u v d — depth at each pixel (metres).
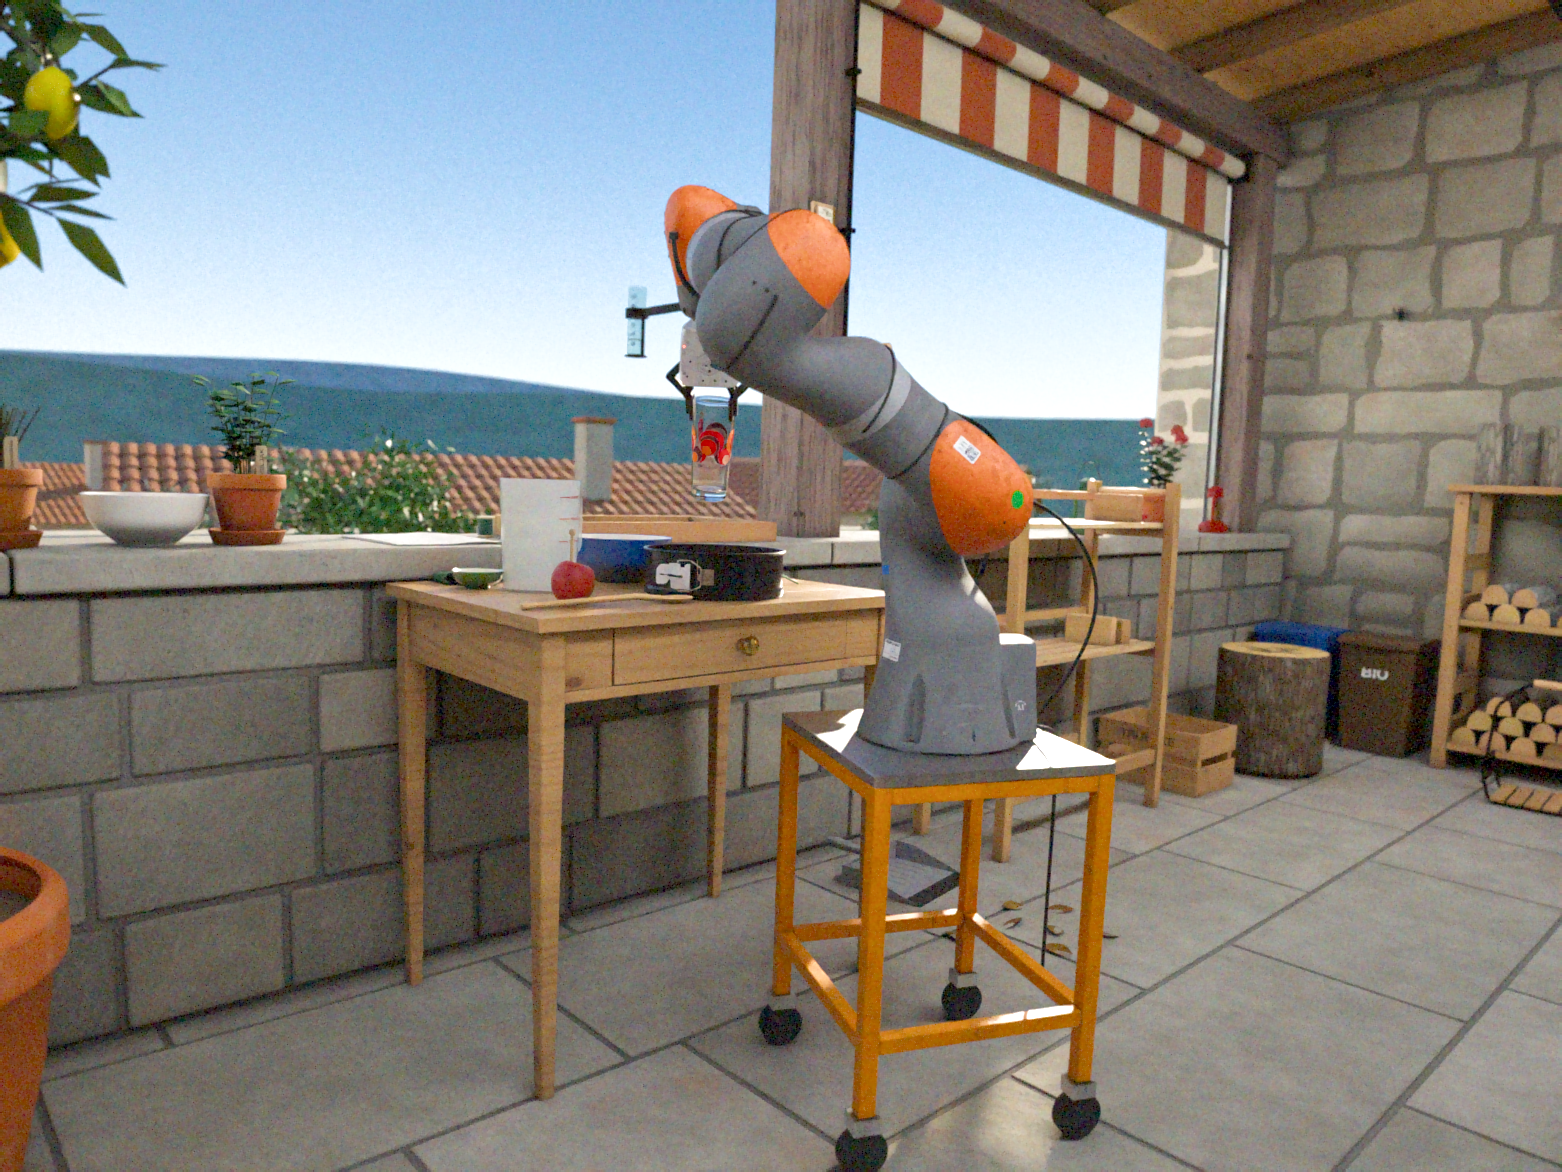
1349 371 4.320
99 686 1.647
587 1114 1.572
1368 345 4.276
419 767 1.912
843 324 2.751
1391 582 4.252
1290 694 3.573
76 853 1.639
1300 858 2.808
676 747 2.424
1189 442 4.867
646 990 1.971
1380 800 3.379
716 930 2.251
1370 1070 1.748
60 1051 1.650
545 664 1.526
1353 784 3.565
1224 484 4.472
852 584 2.757
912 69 3.045
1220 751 3.438
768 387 1.376
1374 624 4.306
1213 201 4.297
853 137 2.703
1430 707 4.152
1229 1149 1.526
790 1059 1.749
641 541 1.978
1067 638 3.189
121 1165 1.389
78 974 1.654
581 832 2.279
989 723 1.530
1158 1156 1.508
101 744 1.649
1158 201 4.010
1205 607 4.098
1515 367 3.883
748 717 2.563
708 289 1.335
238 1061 1.663
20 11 1.214
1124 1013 1.937
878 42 2.944
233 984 1.817
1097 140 3.701
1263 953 2.209
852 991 1.996
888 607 1.591
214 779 1.771
